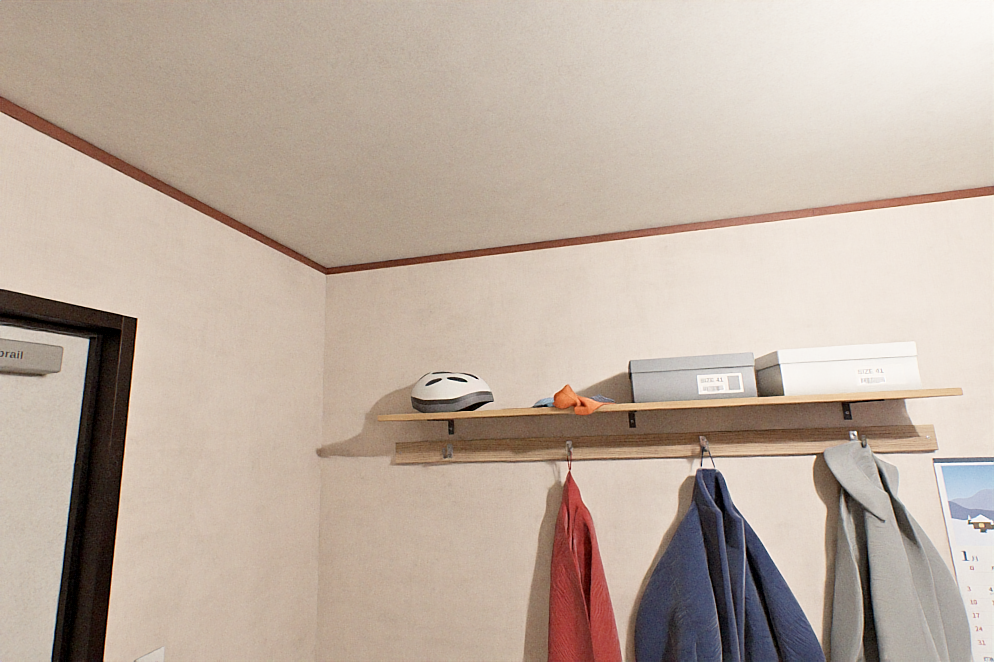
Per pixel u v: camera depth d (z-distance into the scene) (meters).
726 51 0.862
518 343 1.687
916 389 1.208
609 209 1.486
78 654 0.978
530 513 1.580
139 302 1.142
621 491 1.528
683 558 1.359
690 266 1.598
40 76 0.856
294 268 1.724
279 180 1.238
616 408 1.332
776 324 1.508
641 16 0.780
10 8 0.720
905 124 1.105
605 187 1.345
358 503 1.721
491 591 1.566
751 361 1.297
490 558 1.585
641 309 1.611
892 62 0.906
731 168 1.269
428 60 0.855
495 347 1.704
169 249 1.233
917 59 0.901
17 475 0.946
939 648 1.193
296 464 1.647
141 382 1.131
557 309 1.676
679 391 1.329
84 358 1.084
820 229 1.526
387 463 1.722
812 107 1.030
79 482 1.033
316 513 1.731
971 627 1.269
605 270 1.661
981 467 1.323
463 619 1.571
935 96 1.010
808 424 1.441
